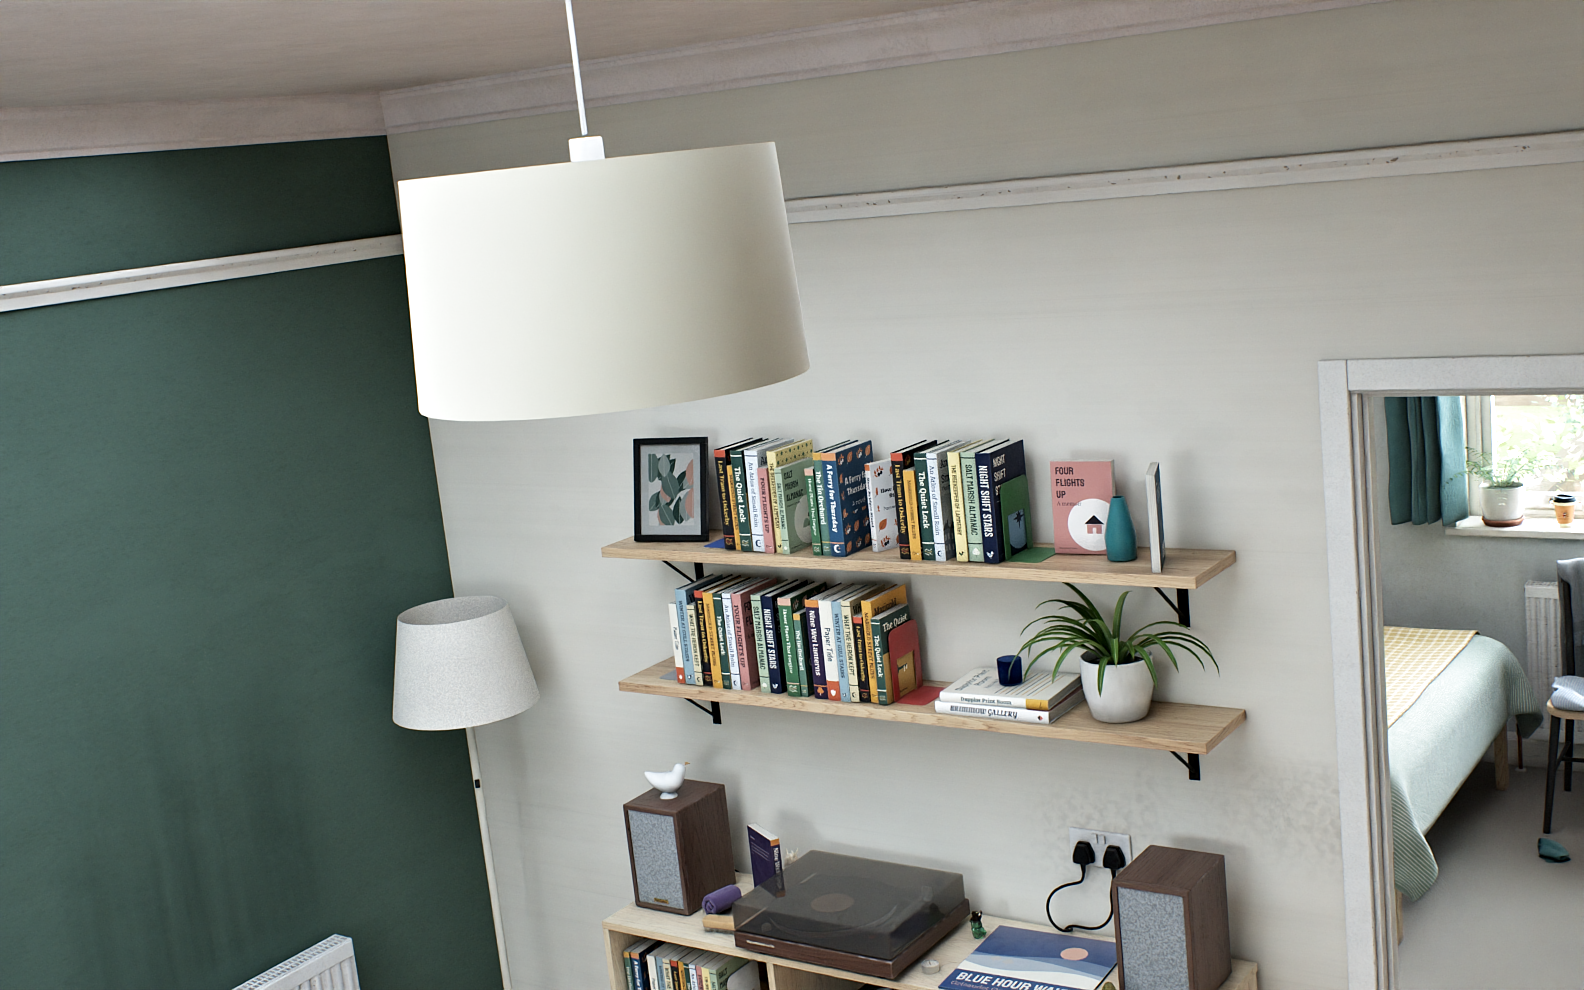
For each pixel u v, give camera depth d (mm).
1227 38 3410
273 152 4406
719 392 1842
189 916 4250
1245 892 3780
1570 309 3172
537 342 1803
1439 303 3296
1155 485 3482
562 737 4827
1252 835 3742
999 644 3989
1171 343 3607
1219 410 3580
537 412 1814
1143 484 3708
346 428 4616
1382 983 3651
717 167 1831
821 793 4366
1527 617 6593
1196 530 3664
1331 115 3332
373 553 4700
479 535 4838
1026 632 3943
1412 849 5303
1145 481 3704
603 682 4697
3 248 3824
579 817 4857
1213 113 3456
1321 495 3501
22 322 3864
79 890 4007
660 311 1805
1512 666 6444
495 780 5013
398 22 2747
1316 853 3670
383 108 4629
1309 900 3701
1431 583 6856
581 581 4663
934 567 3780
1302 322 3447
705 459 4229
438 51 3411
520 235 1789
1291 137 3382
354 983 4558
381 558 4723
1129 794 3886
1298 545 3549
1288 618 3594
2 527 3836
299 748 4511
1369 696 3534
